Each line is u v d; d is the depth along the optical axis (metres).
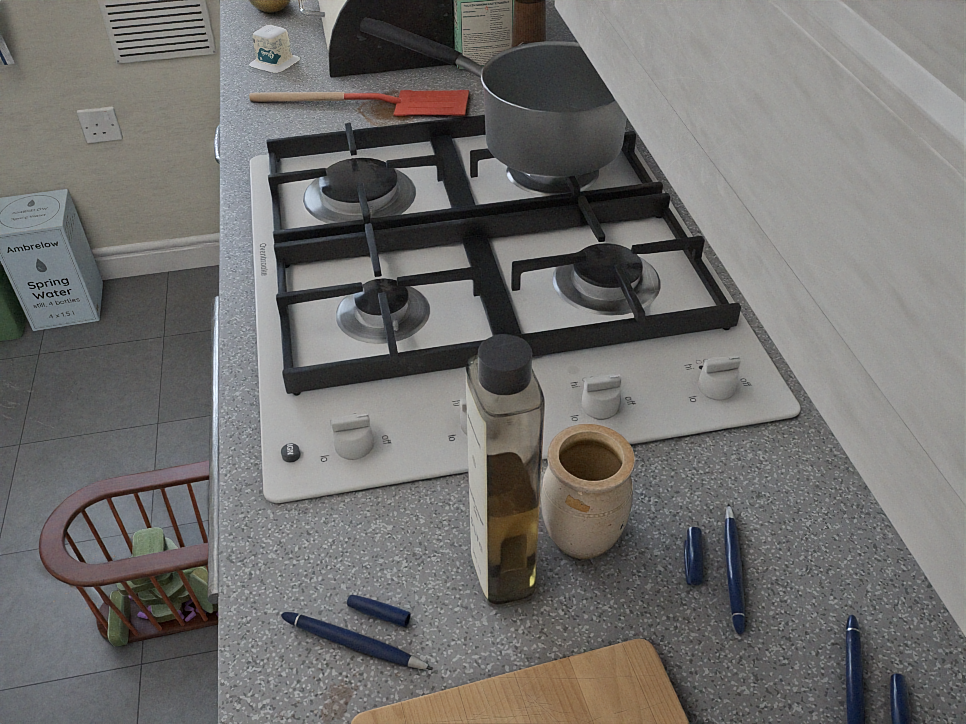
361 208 1.058
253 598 0.740
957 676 0.683
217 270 2.533
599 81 1.167
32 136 2.214
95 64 2.129
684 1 0.350
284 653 0.704
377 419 0.872
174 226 2.459
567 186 1.152
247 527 0.791
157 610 1.708
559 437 0.725
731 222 0.346
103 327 2.366
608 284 0.977
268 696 0.679
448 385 0.904
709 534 0.778
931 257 0.227
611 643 0.706
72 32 2.070
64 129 2.218
